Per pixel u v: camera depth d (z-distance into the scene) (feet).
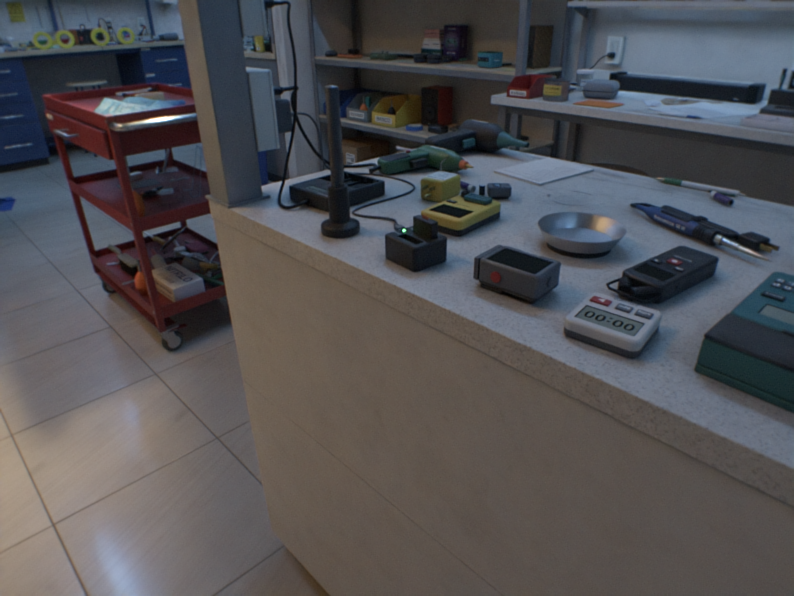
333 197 2.263
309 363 2.619
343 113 11.417
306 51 11.249
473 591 2.245
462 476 2.023
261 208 2.667
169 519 4.440
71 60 16.388
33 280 8.475
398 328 1.998
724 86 6.746
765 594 1.281
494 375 1.713
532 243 2.232
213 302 7.755
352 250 2.190
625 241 2.241
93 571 4.015
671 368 1.454
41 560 4.094
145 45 15.597
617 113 6.166
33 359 6.522
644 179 3.038
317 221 2.492
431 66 9.129
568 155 9.107
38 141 14.617
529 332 1.626
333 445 2.737
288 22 2.626
